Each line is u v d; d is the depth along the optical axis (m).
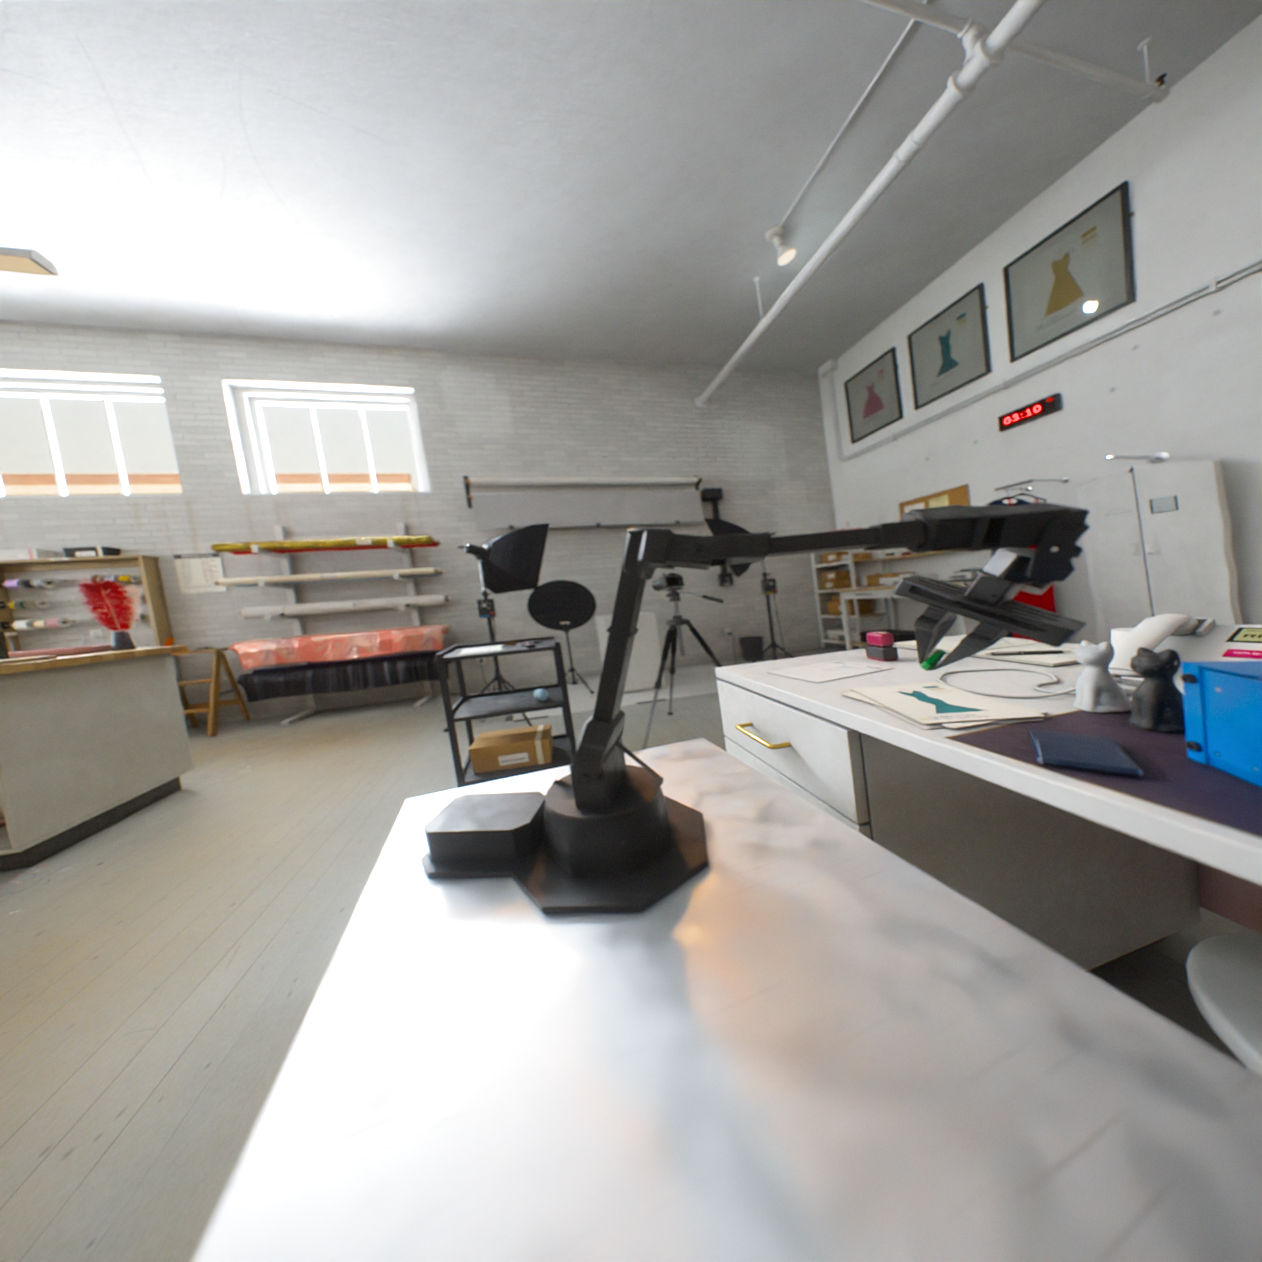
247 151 2.074
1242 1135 0.186
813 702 0.643
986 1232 0.164
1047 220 2.648
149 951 0.979
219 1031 0.770
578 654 4.098
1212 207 2.052
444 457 3.767
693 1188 0.183
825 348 4.215
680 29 1.752
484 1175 0.192
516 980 0.292
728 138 2.189
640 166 2.296
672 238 2.775
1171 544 2.223
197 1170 0.573
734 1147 0.195
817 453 4.749
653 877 0.378
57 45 1.655
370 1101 0.226
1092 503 2.487
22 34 1.618
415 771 1.980
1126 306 2.377
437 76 1.843
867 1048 0.232
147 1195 0.552
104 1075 0.708
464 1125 0.212
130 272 2.708
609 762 0.423
